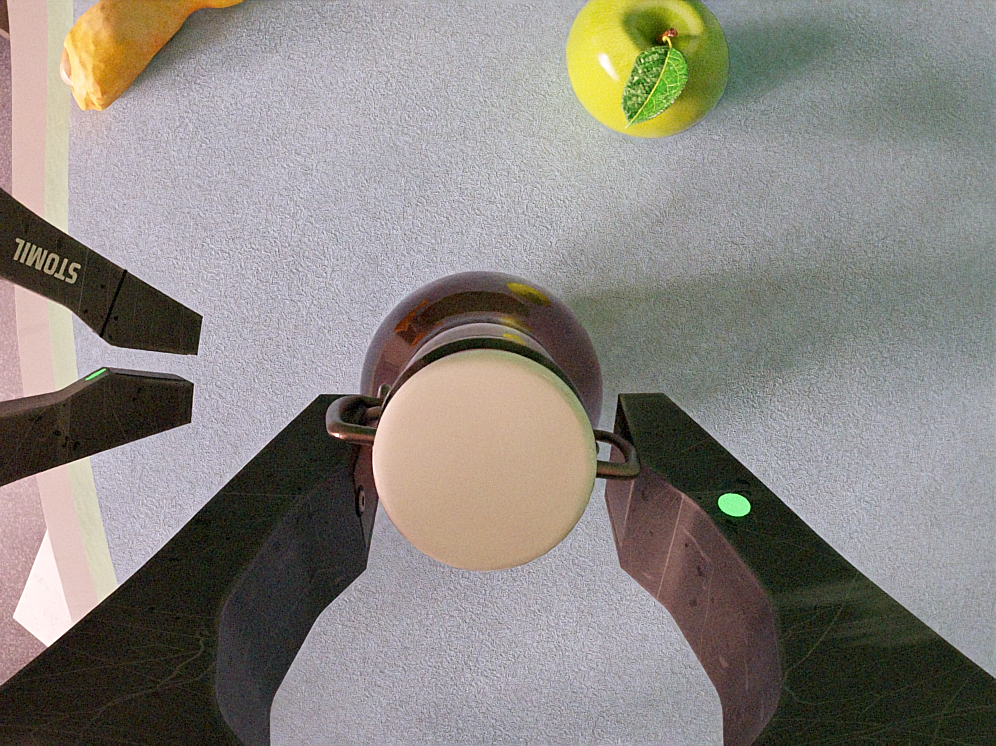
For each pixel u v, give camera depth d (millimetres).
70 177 301
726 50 251
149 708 57
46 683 58
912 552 322
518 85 308
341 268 308
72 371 309
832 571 77
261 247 306
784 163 313
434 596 314
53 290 106
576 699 318
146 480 308
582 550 316
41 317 310
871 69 312
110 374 116
